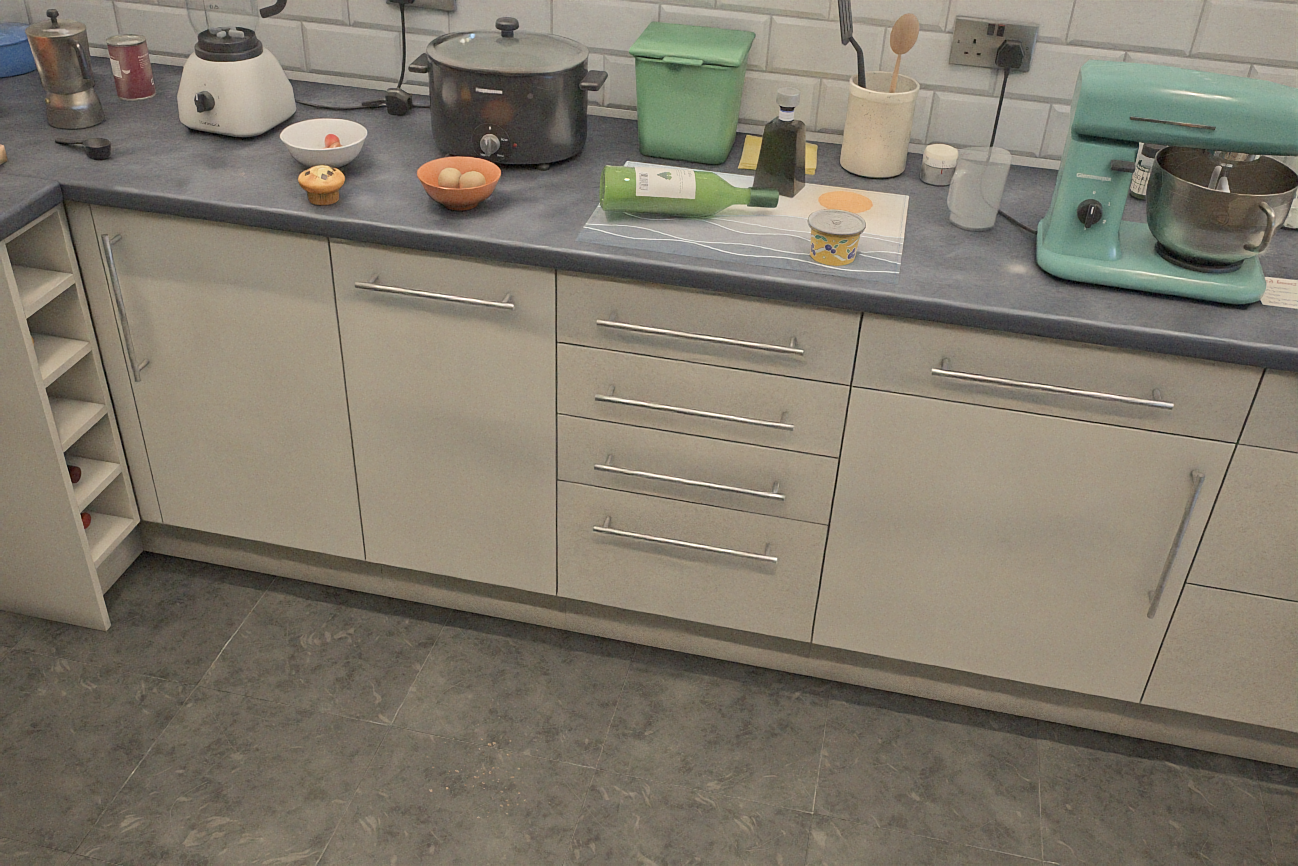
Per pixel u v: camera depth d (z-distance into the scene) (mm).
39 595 2498
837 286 1912
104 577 2591
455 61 2153
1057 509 2062
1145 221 2159
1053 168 2343
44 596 2497
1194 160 1988
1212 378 1874
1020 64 2222
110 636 2503
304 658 2473
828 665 2455
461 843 2124
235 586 2641
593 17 2384
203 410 2367
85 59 2233
